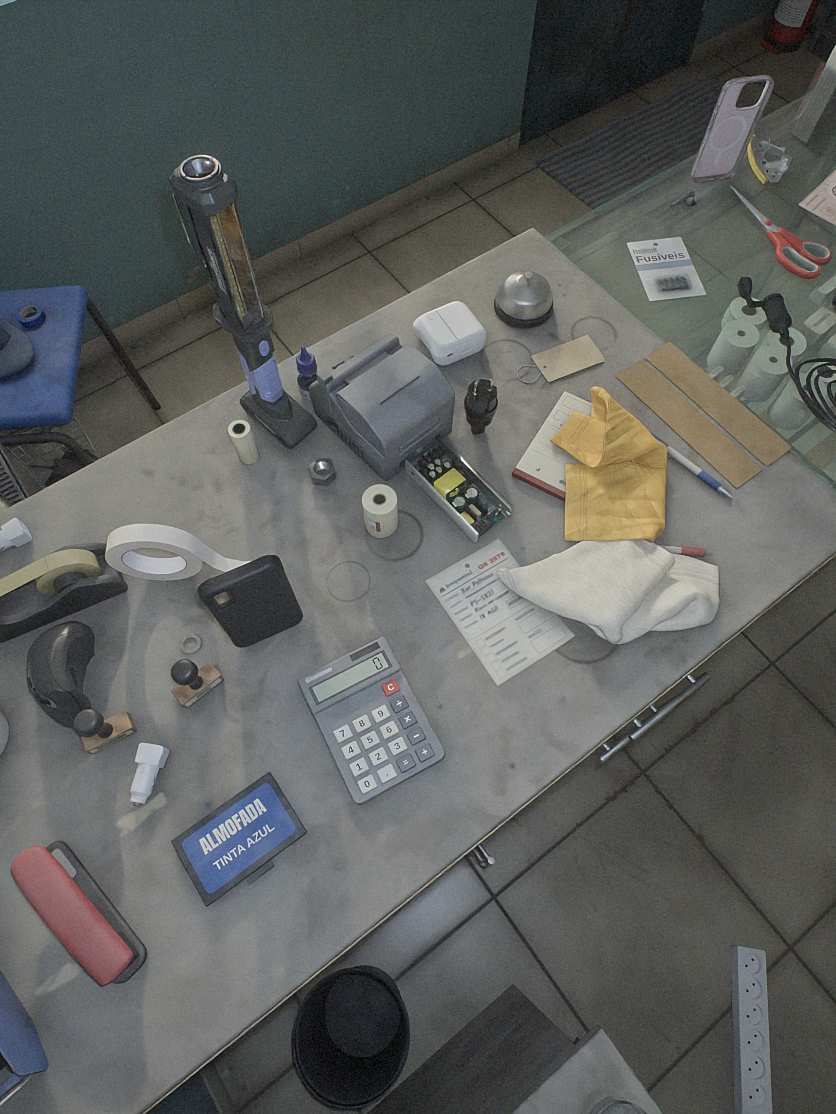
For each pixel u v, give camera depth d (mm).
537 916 1510
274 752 729
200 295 2227
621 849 1568
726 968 1469
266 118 1926
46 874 625
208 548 785
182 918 662
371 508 789
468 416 864
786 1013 1435
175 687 740
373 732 721
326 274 2331
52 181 1715
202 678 744
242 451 856
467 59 2177
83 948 608
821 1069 1394
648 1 2450
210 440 898
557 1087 770
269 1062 1397
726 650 1770
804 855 1564
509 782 717
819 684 1732
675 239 1056
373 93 2068
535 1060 929
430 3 1964
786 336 952
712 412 917
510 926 1502
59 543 833
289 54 1833
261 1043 1411
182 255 2087
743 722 1691
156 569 798
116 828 697
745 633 1789
